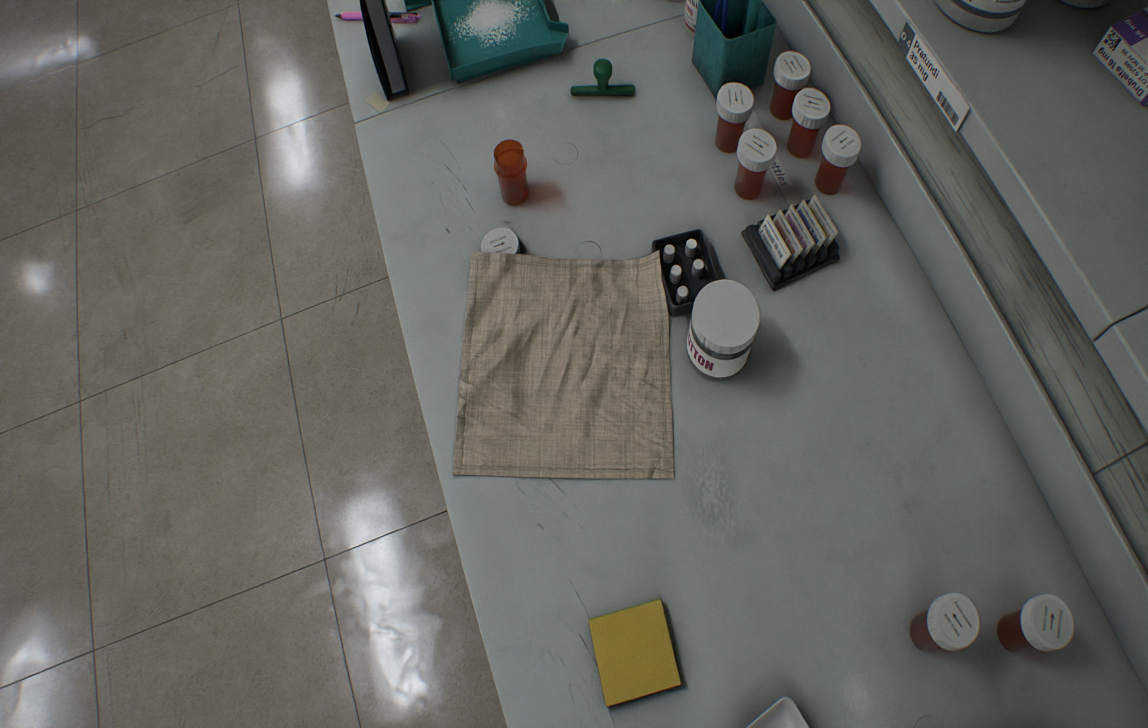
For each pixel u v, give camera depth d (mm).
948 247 810
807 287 868
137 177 2100
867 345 837
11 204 2077
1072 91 414
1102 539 686
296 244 1986
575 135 962
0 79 2290
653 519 765
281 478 1727
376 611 1604
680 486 778
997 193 720
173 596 1617
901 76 816
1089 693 682
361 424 1778
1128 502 655
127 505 1703
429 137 967
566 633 721
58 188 2095
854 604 725
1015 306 742
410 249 898
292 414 1790
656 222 907
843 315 853
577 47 1028
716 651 712
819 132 960
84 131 2183
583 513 769
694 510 767
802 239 861
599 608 730
